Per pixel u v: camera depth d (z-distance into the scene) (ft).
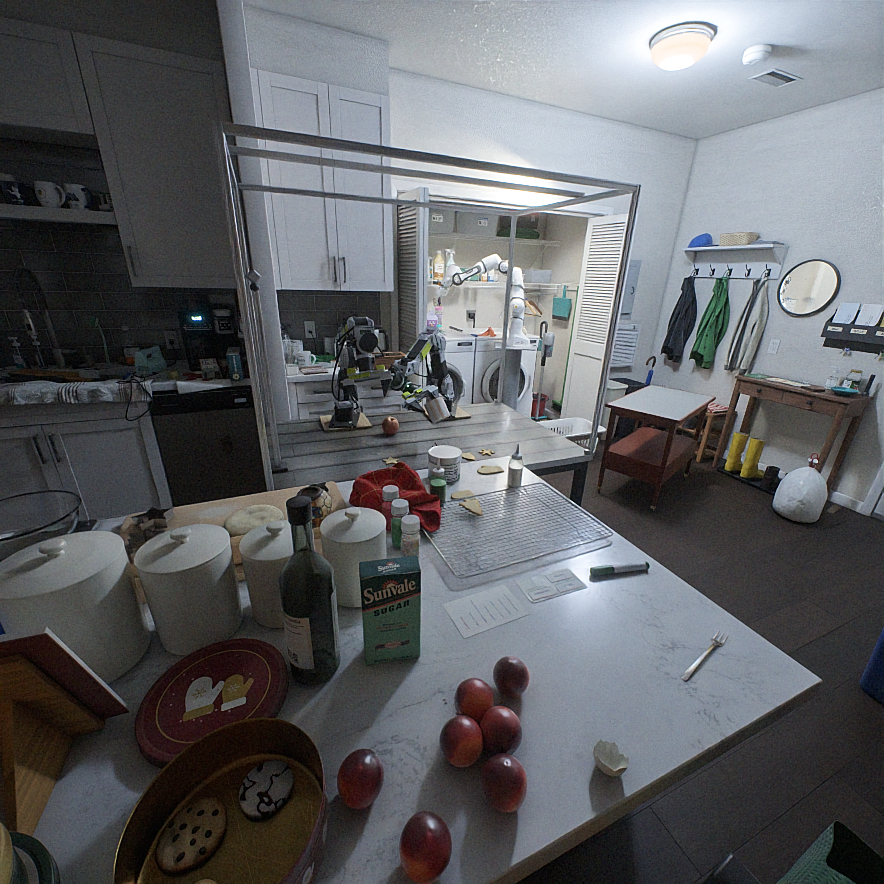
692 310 13.147
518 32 7.320
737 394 11.346
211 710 1.905
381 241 8.907
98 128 6.614
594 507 9.849
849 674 5.815
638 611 2.647
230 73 6.097
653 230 12.962
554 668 2.238
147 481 7.850
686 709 2.049
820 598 7.222
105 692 1.703
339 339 5.163
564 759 1.816
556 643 2.392
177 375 7.702
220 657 2.165
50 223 7.541
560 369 15.158
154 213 7.265
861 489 9.990
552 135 10.647
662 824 4.130
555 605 2.671
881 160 8.977
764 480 10.887
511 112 10.052
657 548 8.417
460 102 9.533
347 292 9.990
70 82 6.323
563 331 14.750
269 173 7.698
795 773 4.606
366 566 2.072
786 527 9.322
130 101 6.663
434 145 9.634
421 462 5.431
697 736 1.928
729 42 7.384
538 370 16.362
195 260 7.733
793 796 4.397
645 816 4.187
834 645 6.280
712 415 11.931
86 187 7.562
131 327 8.555
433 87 9.212
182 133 7.043
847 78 8.489
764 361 11.551
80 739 1.824
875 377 9.508
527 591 2.777
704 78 8.708
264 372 4.633
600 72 8.619
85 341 8.338
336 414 6.524
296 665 2.042
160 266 7.558
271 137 3.265
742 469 11.384
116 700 1.772
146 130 6.855
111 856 1.468
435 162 3.783
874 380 9.530
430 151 9.645
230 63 6.059
